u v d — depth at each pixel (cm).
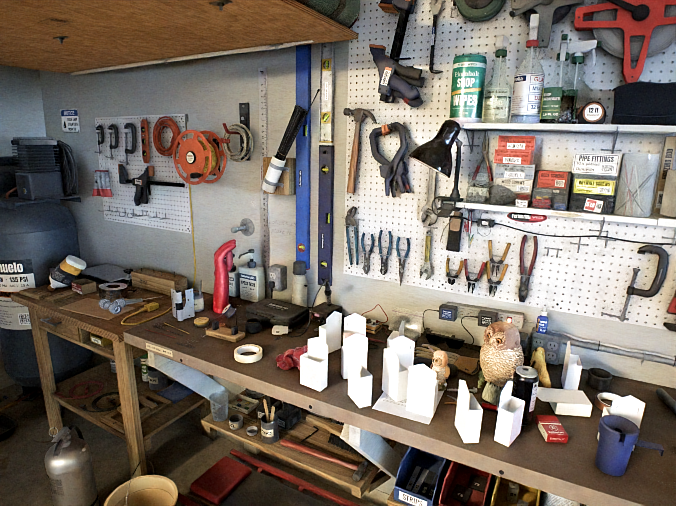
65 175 253.7
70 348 262.2
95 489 188.9
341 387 134.9
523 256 147.5
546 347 147.4
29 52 180.0
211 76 202.6
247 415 197.4
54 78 264.3
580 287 141.9
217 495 194.7
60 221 249.2
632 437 94.1
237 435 183.3
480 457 105.9
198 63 204.9
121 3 117.6
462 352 159.7
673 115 109.7
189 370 191.9
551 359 147.2
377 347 161.6
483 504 136.8
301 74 176.4
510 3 135.0
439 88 151.3
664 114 110.6
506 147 136.7
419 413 121.8
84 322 189.6
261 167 198.0
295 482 207.9
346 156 174.2
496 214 150.5
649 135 124.3
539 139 139.2
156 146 220.5
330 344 156.9
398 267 172.9
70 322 195.8
